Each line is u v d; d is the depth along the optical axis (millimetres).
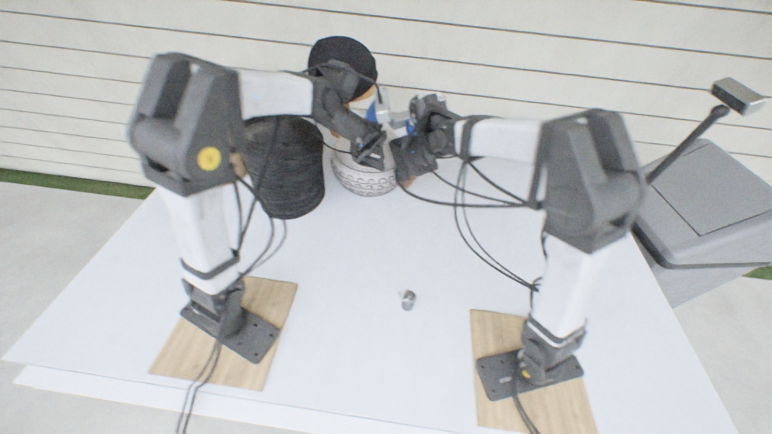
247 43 1080
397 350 568
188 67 331
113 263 649
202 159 324
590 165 302
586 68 1015
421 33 991
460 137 470
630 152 324
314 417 493
